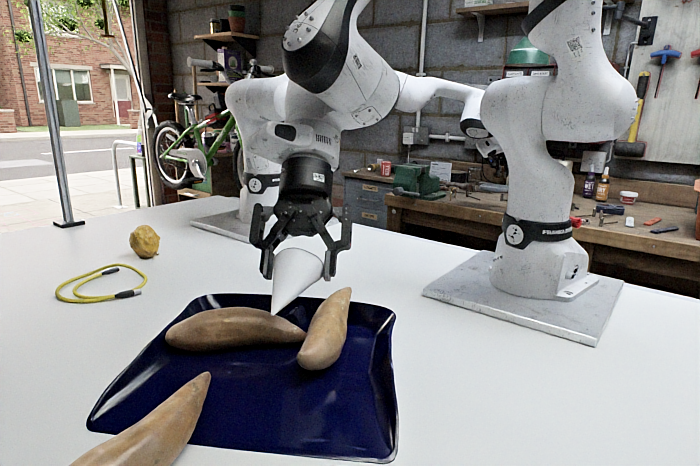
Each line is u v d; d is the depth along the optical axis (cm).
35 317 73.6
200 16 326.7
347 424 50.4
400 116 245.3
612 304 80.1
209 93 338.9
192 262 99.9
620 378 61.2
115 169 512.3
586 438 49.9
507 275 84.1
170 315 75.5
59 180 121.1
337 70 54.5
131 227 124.9
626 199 178.0
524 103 76.6
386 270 98.1
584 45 70.1
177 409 45.5
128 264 97.7
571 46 70.2
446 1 217.1
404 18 231.9
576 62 70.3
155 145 263.9
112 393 53.2
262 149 62.0
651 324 76.7
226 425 50.0
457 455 47.1
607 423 52.4
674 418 53.5
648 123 175.6
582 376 61.4
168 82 360.6
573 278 82.7
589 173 186.7
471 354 66.1
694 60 163.3
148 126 354.6
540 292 81.4
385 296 85.0
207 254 105.2
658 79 167.7
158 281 89.2
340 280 92.0
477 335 71.6
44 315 74.4
